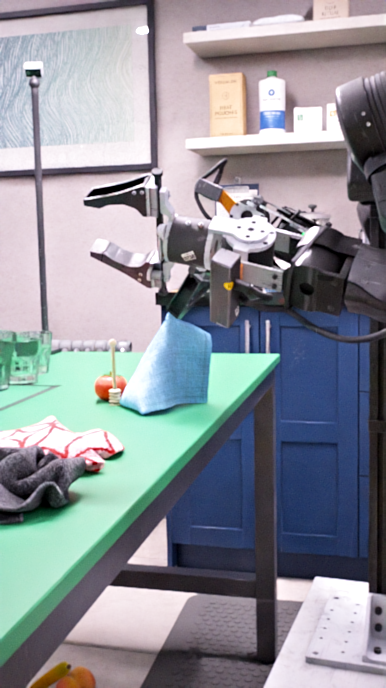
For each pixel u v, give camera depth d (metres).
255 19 2.733
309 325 0.846
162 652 2.020
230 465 2.429
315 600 1.246
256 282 0.882
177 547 2.553
